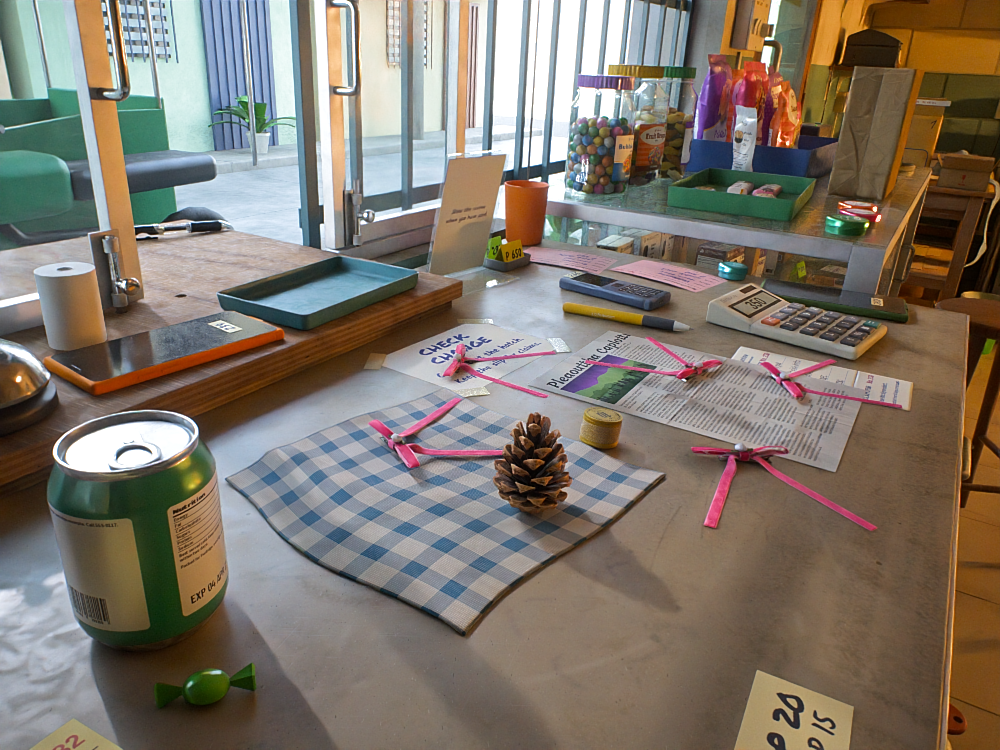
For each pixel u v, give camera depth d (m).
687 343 0.719
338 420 0.535
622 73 1.163
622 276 0.935
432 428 0.526
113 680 0.309
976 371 3.251
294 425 0.525
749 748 0.292
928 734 0.303
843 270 1.748
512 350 0.679
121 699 0.300
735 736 0.298
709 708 0.310
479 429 0.530
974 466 2.128
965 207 2.745
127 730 0.287
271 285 0.705
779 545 0.419
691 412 0.573
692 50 1.825
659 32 1.661
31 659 0.317
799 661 0.337
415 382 0.604
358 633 0.340
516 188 1.023
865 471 0.502
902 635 0.356
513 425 0.537
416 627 0.346
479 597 0.365
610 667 0.328
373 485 0.454
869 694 0.321
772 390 0.620
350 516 0.423
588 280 0.862
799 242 0.944
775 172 1.351
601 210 1.071
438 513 0.431
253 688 0.304
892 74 1.152
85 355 0.523
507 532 0.417
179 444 0.314
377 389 0.588
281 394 0.571
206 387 0.522
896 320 0.811
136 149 3.326
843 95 3.407
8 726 0.286
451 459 0.489
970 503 2.232
